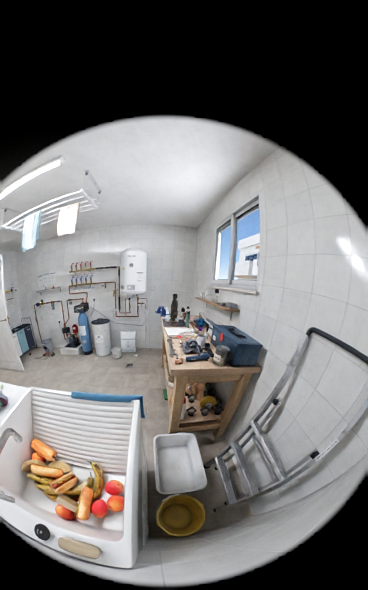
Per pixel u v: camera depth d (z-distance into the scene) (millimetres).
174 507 654
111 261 2236
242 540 143
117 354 2530
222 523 496
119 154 378
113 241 2066
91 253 2114
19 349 2150
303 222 317
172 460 1033
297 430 469
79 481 407
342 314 276
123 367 2343
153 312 2741
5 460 234
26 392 479
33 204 631
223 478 685
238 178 578
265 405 621
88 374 2080
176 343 1100
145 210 1470
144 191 990
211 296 1575
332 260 257
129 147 316
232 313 1226
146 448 1134
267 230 594
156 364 2493
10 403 419
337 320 304
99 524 253
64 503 249
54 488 278
